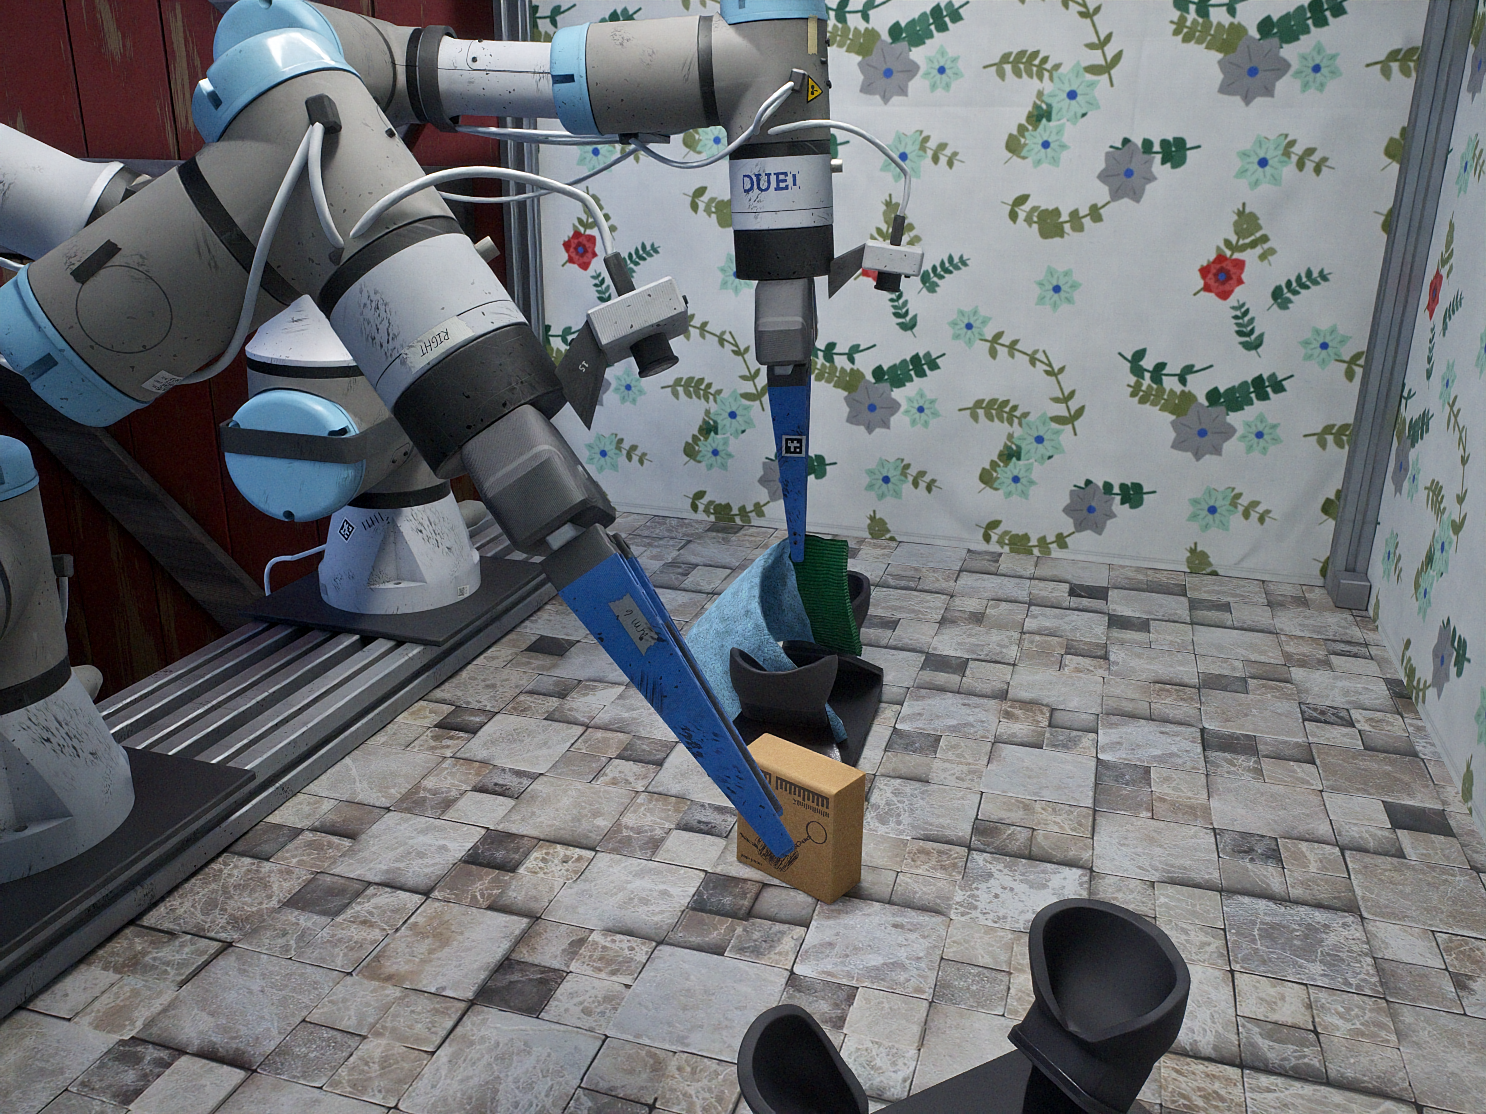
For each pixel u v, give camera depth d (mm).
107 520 1915
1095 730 861
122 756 655
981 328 1177
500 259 1492
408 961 608
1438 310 967
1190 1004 586
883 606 1088
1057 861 702
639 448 1328
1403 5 994
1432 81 980
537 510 398
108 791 629
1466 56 968
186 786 680
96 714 643
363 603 929
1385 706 905
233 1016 569
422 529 934
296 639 923
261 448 777
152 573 1914
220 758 725
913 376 1212
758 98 690
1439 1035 567
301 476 781
